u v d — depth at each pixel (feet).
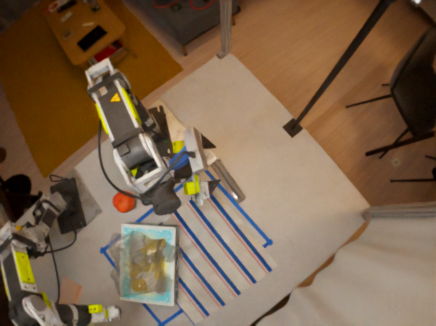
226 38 3.121
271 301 2.900
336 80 6.118
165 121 3.112
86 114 6.027
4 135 6.070
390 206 2.597
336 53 6.273
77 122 6.002
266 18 6.512
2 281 3.194
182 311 2.898
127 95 1.753
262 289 2.933
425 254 1.690
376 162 5.702
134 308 2.910
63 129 5.976
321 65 6.205
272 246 3.030
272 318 2.745
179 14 5.091
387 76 6.134
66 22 5.218
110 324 2.866
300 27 6.443
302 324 2.219
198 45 6.375
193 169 1.653
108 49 5.826
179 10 5.116
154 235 2.800
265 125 3.315
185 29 5.121
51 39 6.583
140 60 6.254
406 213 2.285
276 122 3.319
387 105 5.973
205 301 2.917
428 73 4.409
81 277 2.988
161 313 2.896
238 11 5.875
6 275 1.514
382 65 6.200
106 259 3.033
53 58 6.392
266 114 3.343
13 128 6.099
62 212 2.852
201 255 3.020
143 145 1.602
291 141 3.268
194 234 3.075
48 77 6.263
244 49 6.322
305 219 3.080
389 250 2.160
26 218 3.144
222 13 2.709
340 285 2.310
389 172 5.648
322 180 3.165
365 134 5.837
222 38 3.180
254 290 2.933
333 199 3.116
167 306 2.913
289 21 6.486
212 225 3.092
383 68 6.182
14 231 1.713
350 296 2.020
